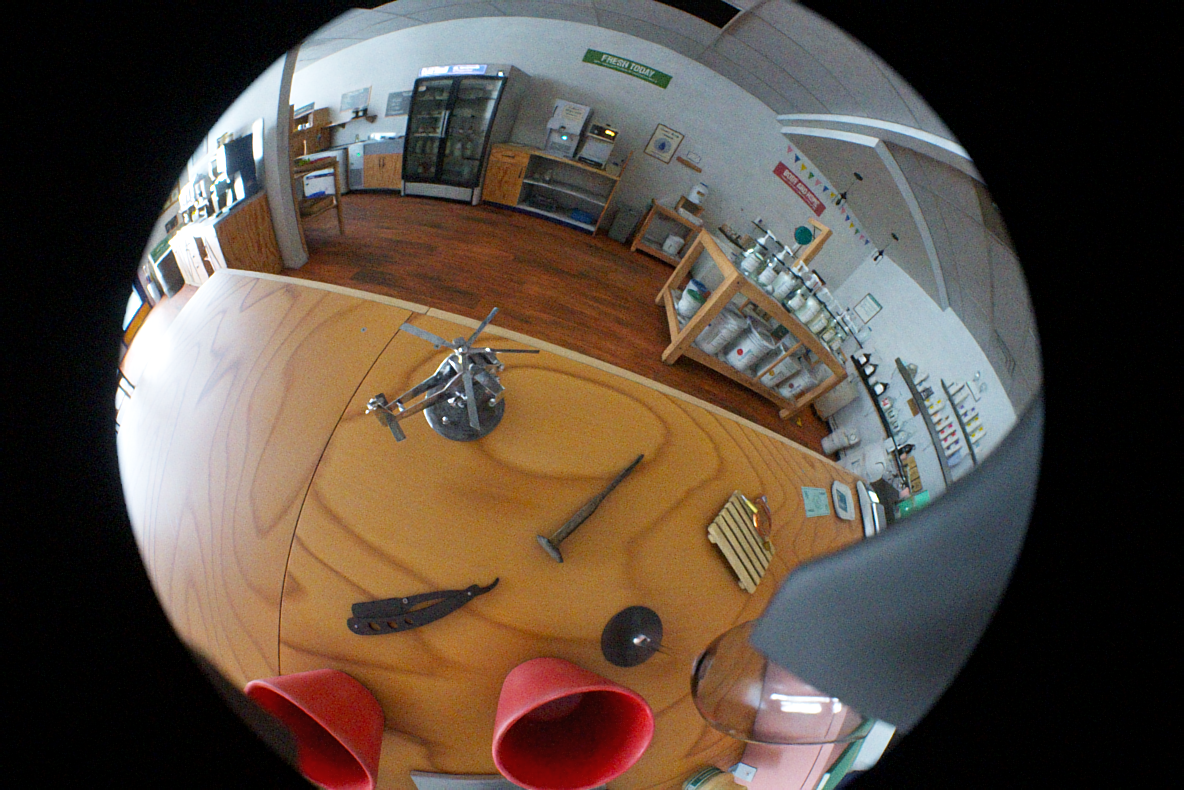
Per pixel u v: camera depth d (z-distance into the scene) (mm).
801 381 1958
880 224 1275
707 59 774
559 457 268
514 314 1752
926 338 1294
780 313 1428
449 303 1608
